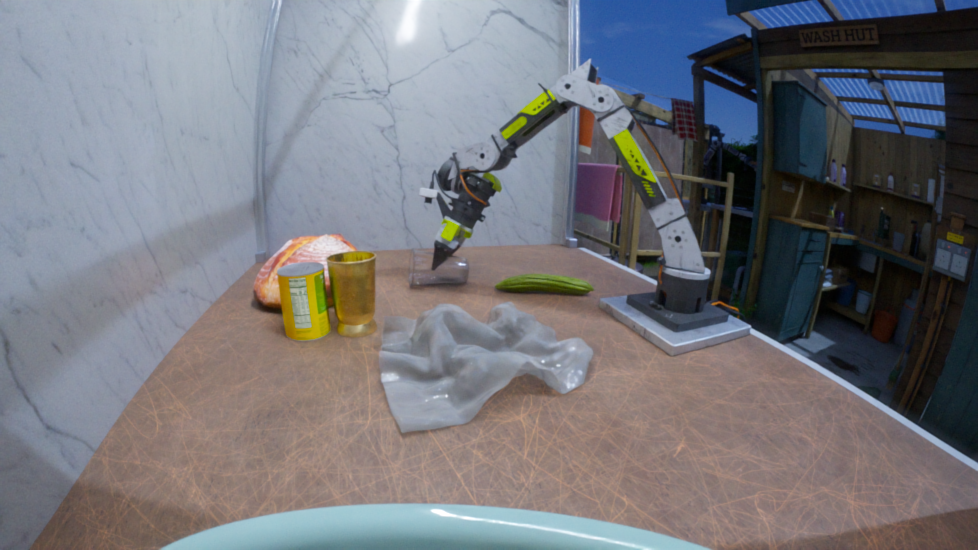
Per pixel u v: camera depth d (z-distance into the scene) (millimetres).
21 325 109
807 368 434
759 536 188
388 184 1037
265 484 244
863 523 146
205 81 486
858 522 150
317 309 514
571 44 1038
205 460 246
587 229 3977
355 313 529
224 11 467
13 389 89
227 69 577
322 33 837
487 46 994
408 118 998
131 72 244
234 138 703
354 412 367
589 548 128
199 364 402
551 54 1054
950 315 707
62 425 140
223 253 684
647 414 377
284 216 966
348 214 1026
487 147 689
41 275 139
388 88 953
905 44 675
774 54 1650
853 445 247
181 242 481
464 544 136
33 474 85
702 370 463
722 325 567
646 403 398
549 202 1198
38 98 101
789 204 2177
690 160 4132
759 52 1773
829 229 2094
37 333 129
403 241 1097
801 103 1675
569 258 1061
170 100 374
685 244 564
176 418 286
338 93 914
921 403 824
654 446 325
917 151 1591
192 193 515
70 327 182
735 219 2729
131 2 184
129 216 311
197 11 362
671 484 271
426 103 999
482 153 704
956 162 598
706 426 345
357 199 1022
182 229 483
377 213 1051
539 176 1163
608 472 296
